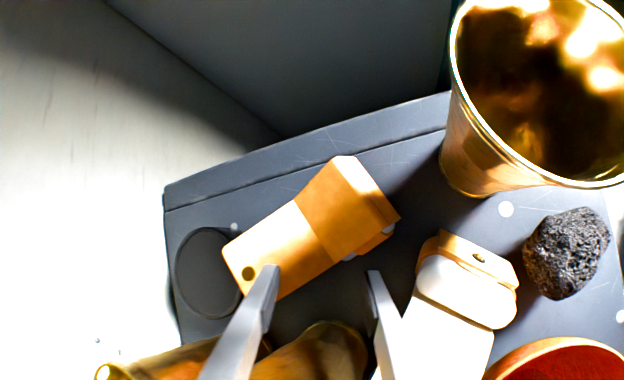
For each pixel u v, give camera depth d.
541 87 0.103
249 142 0.521
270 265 0.116
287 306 0.200
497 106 0.139
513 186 0.100
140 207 0.240
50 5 0.153
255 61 0.399
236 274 0.178
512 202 0.159
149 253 0.236
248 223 0.222
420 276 0.131
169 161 0.297
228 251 0.184
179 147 0.319
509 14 0.079
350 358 0.138
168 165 0.293
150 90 0.284
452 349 0.114
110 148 0.217
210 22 0.299
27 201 0.132
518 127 0.138
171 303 0.243
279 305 0.202
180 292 0.197
